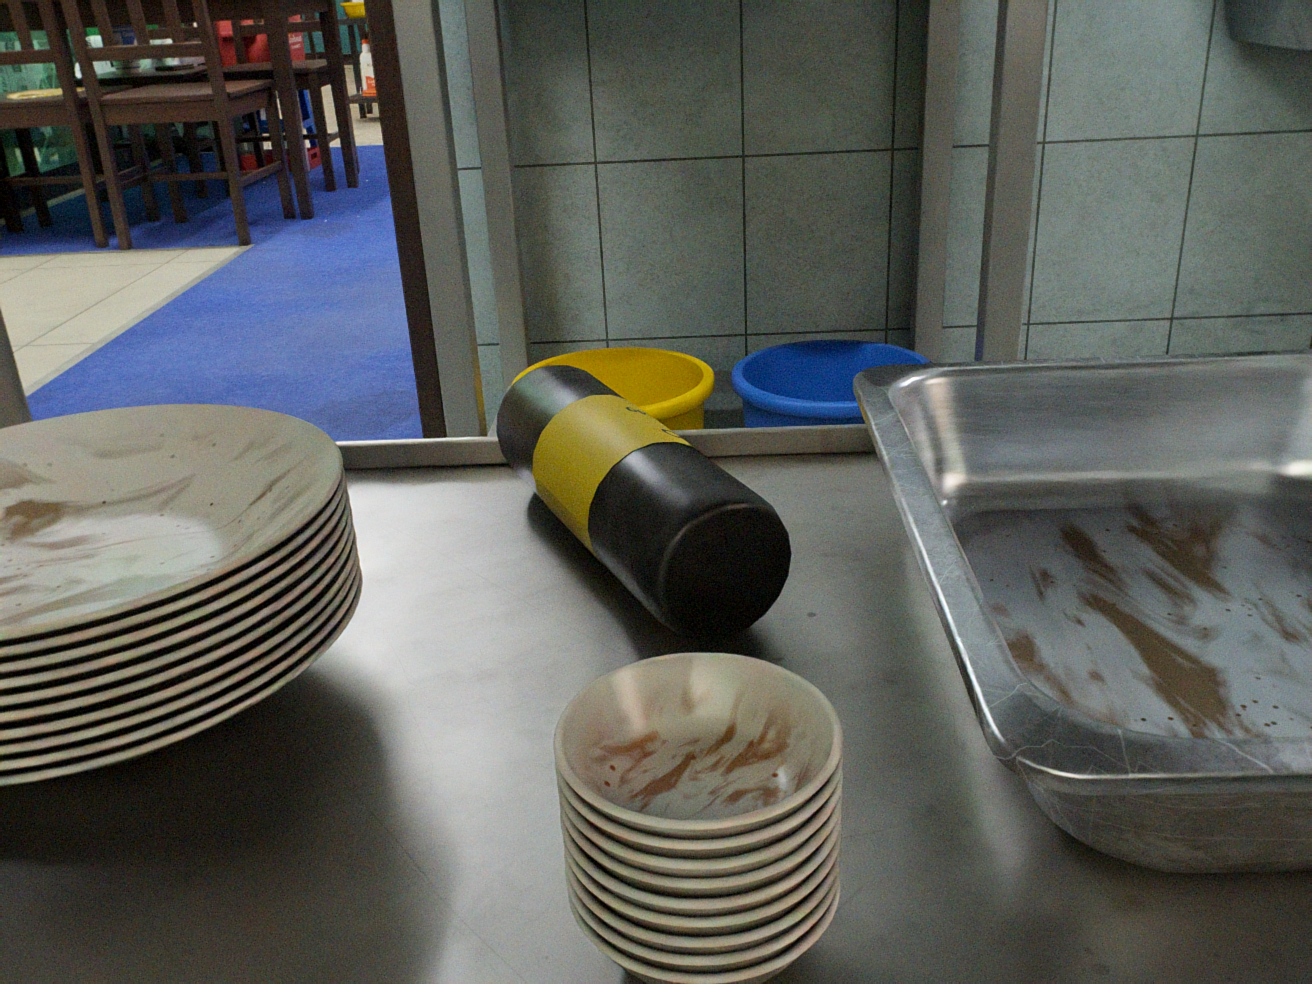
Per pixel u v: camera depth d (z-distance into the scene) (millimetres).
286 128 3856
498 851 371
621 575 482
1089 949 324
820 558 540
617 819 280
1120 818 332
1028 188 1148
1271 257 1621
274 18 3715
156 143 4602
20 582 436
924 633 477
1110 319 1664
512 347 1628
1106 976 315
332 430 2121
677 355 1503
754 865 280
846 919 338
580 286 1667
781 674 328
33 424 506
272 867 370
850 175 1593
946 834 368
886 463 477
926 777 394
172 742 376
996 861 357
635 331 1692
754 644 475
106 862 375
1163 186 1587
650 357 1529
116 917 353
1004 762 307
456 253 1192
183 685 372
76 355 2634
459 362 1239
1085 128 1559
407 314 1688
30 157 4000
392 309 2864
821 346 1525
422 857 370
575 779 288
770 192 1606
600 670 463
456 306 1214
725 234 1631
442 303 1213
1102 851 345
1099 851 358
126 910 355
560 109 1569
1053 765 297
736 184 1603
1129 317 1662
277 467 478
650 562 452
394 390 2308
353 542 459
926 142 1499
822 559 539
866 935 332
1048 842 363
